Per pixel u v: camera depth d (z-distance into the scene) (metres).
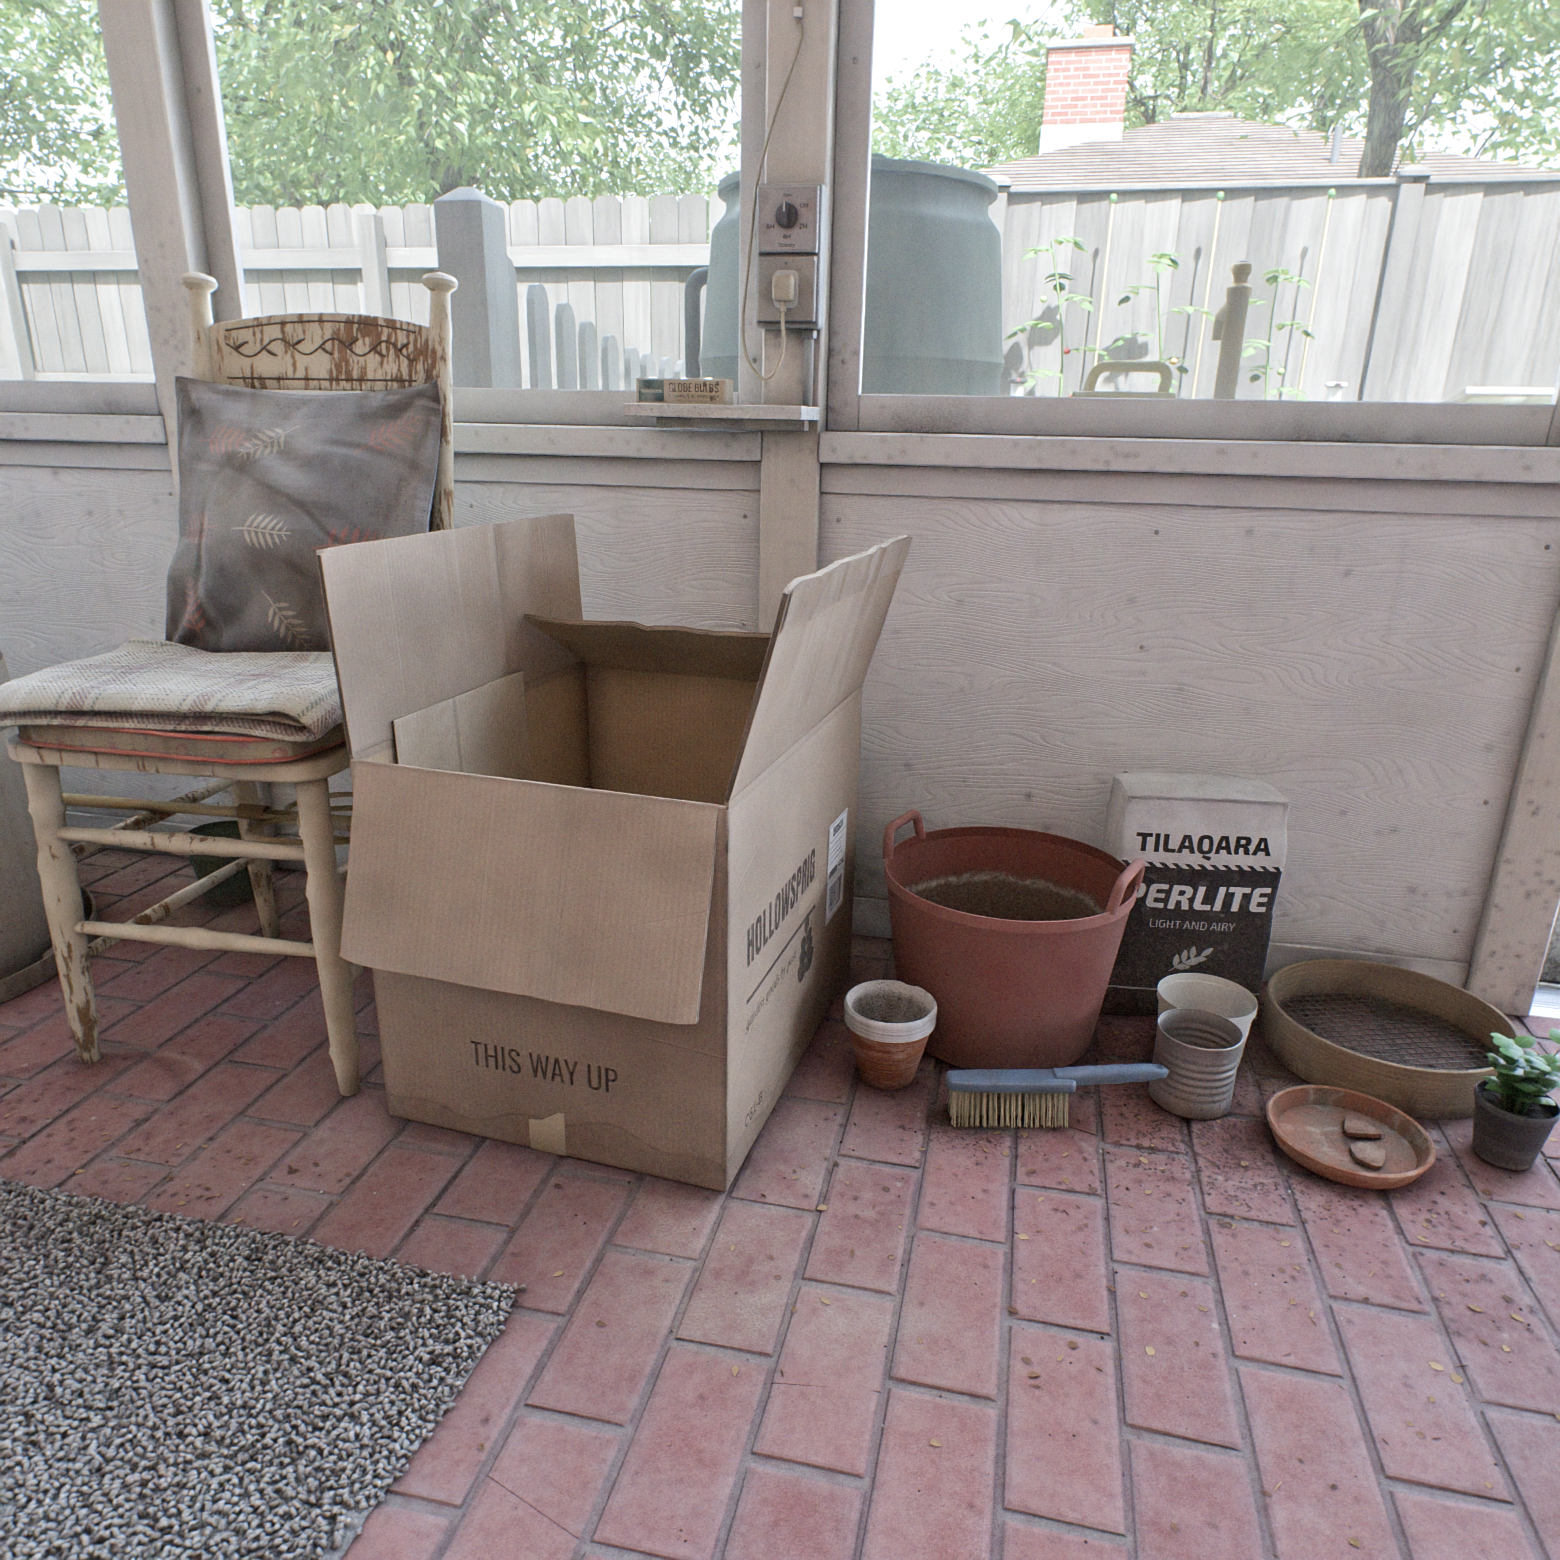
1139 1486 0.942
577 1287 1.143
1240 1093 1.500
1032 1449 0.974
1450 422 1.529
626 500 1.791
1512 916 1.666
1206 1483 0.946
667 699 1.749
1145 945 1.649
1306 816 1.711
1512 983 1.697
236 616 1.566
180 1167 1.315
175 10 1.735
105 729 1.290
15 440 1.997
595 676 1.776
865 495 1.706
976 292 1.920
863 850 1.891
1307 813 1.709
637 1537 0.890
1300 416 1.567
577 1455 0.960
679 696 1.741
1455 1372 1.062
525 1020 1.296
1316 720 1.664
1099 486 1.621
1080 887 1.684
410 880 1.237
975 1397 1.026
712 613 1.819
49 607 2.103
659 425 1.681
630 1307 1.118
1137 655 1.691
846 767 1.610
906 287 1.663
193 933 1.420
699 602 1.818
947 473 1.662
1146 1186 1.312
